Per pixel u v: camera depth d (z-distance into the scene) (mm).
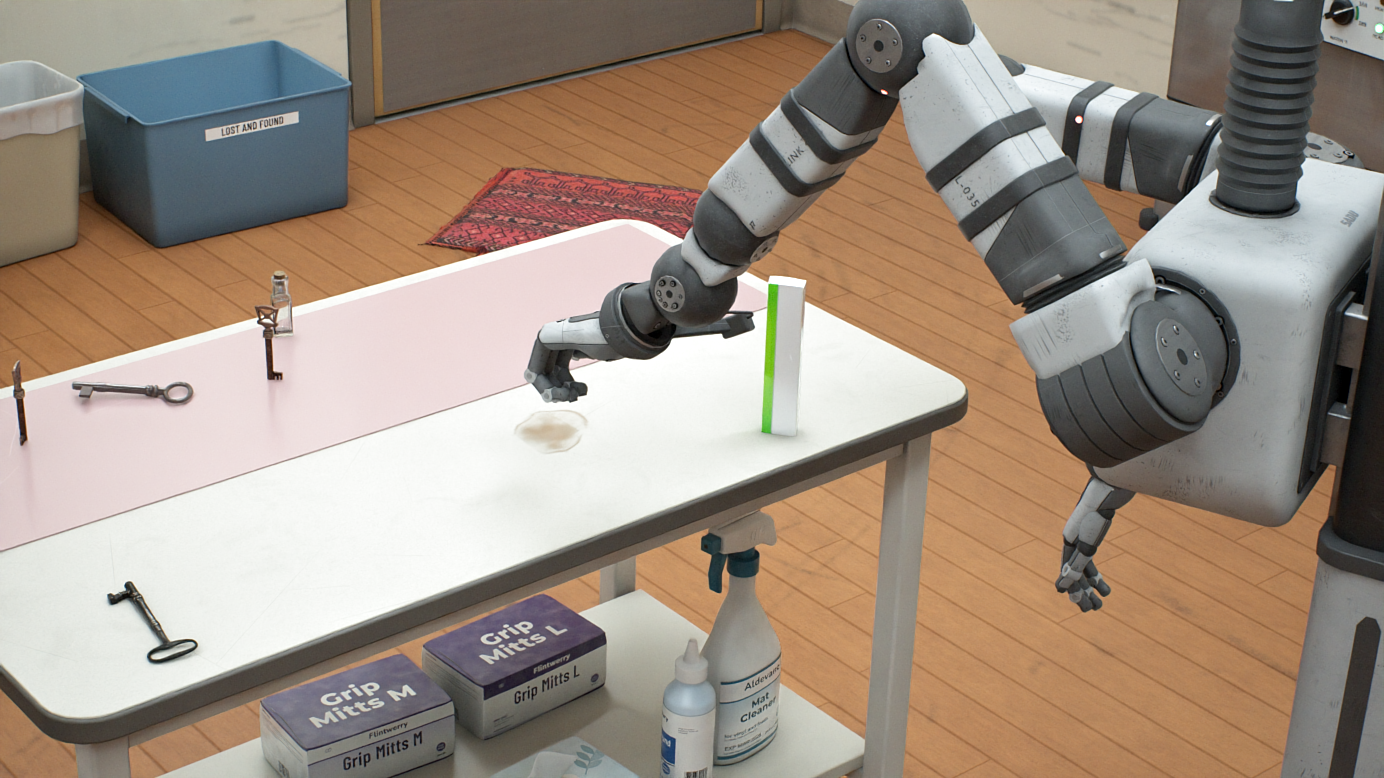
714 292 1888
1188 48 4038
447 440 2150
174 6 4594
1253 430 1760
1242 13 1764
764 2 5568
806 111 1771
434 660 2514
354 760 2386
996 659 3209
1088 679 3171
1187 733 3064
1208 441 1782
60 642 1833
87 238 4402
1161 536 3521
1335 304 1764
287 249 4382
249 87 4685
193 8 4623
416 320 2373
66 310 4118
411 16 4948
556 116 5057
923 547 3473
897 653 2393
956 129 1693
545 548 1984
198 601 1893
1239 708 3119
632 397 2238
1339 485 1813
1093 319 1661
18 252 4282
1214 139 2022
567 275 2483
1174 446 1798
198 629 1856
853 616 3297
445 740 2449
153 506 2027
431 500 2051
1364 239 1813
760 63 5408
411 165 4779
